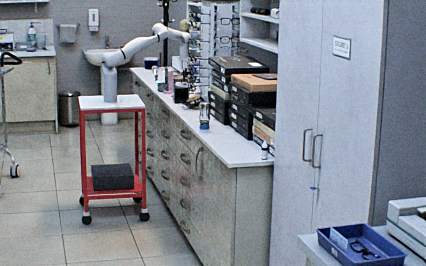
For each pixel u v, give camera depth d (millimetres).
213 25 4177
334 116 2362
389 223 1983
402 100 2070
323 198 2488
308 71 2567
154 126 4879
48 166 5725
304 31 2581
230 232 3067
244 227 3070
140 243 4142
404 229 1897
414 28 2020
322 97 2454
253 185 3030
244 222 3064
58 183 5273
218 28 4112
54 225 4392
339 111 2320
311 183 2594
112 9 7286
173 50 6967
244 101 3425
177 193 4194
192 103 4027
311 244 1930
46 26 7124
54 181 5320
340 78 2298
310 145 2586
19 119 6734
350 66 2217
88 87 7429
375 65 2049
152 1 7383
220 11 4078
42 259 3857
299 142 2694
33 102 6732
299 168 2707
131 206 4798
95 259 3887
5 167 5665
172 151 4280
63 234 4250
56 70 7284
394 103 2065
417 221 1886
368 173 2131
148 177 5481
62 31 7121
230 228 3064
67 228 4349
